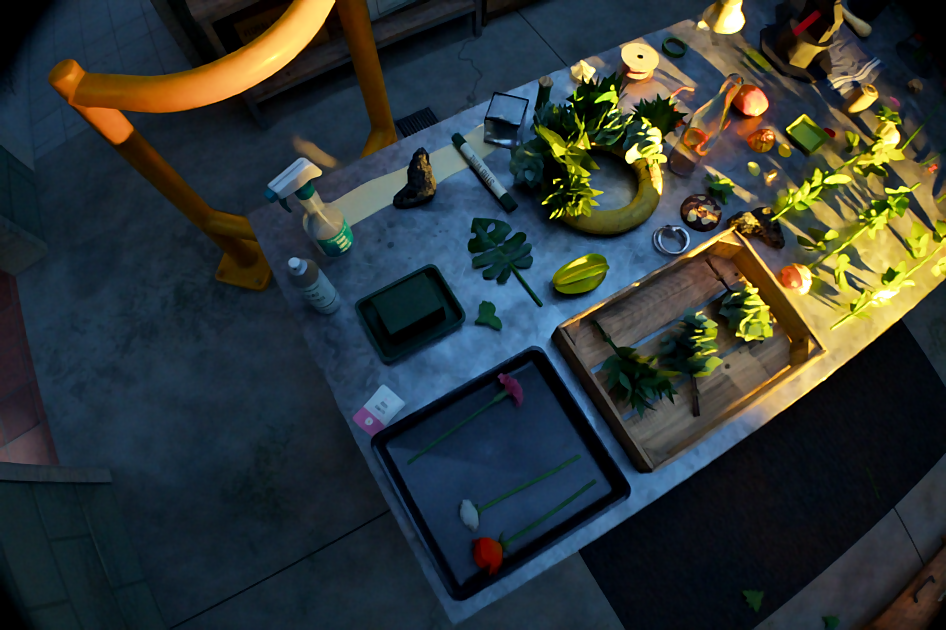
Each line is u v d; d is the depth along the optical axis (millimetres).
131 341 1827
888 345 1828
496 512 810
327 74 2211
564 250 956
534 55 2246
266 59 943
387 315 832
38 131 2152
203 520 1637
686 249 958
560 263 947
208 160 2072
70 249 1948
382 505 1660
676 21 2334
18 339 1827
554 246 958
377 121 1594
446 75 2206
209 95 935
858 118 1070
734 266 938
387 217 976
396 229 968
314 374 1793
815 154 1033
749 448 1712
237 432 1729
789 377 806
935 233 927
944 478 1669
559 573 1597
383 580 1589
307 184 755
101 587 1341
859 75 1113
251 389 1776
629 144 949
